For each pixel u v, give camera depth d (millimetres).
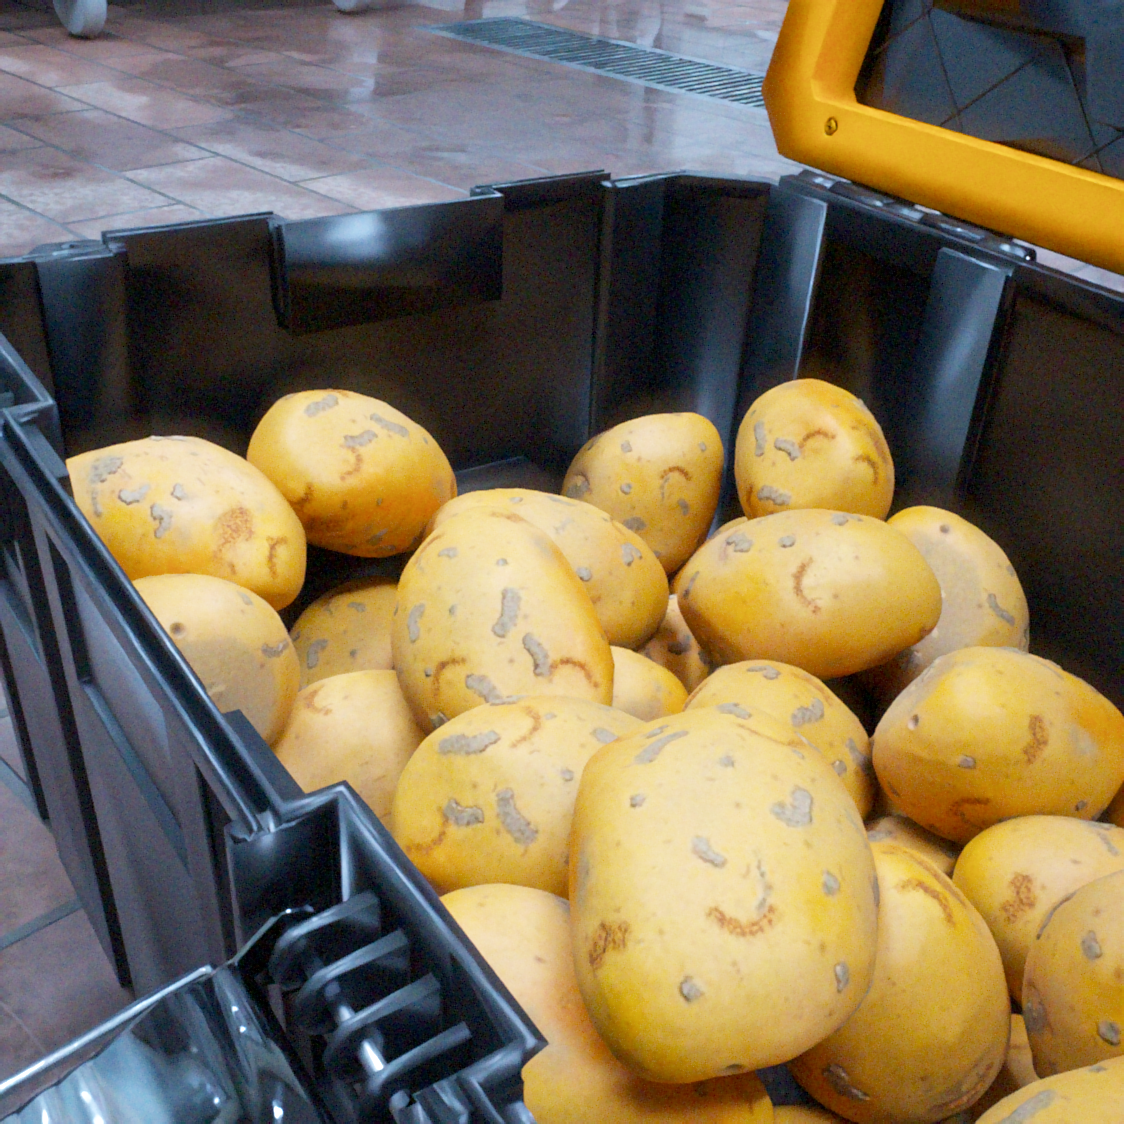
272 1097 191
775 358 587
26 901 470
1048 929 305
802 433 495
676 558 583
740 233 593
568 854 331
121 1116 194
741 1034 253
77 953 451
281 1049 197
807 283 560
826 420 490
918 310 522
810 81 566
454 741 351
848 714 426
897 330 533
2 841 495
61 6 1792
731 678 424
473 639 393
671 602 535
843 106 554
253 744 233
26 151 1310
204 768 226
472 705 389
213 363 499
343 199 1224
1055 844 368
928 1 553
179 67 1680
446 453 576
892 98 567
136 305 474
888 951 294
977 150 501
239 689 395
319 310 500
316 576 534
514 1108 173
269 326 505
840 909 268
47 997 435
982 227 504
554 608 398
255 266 492
